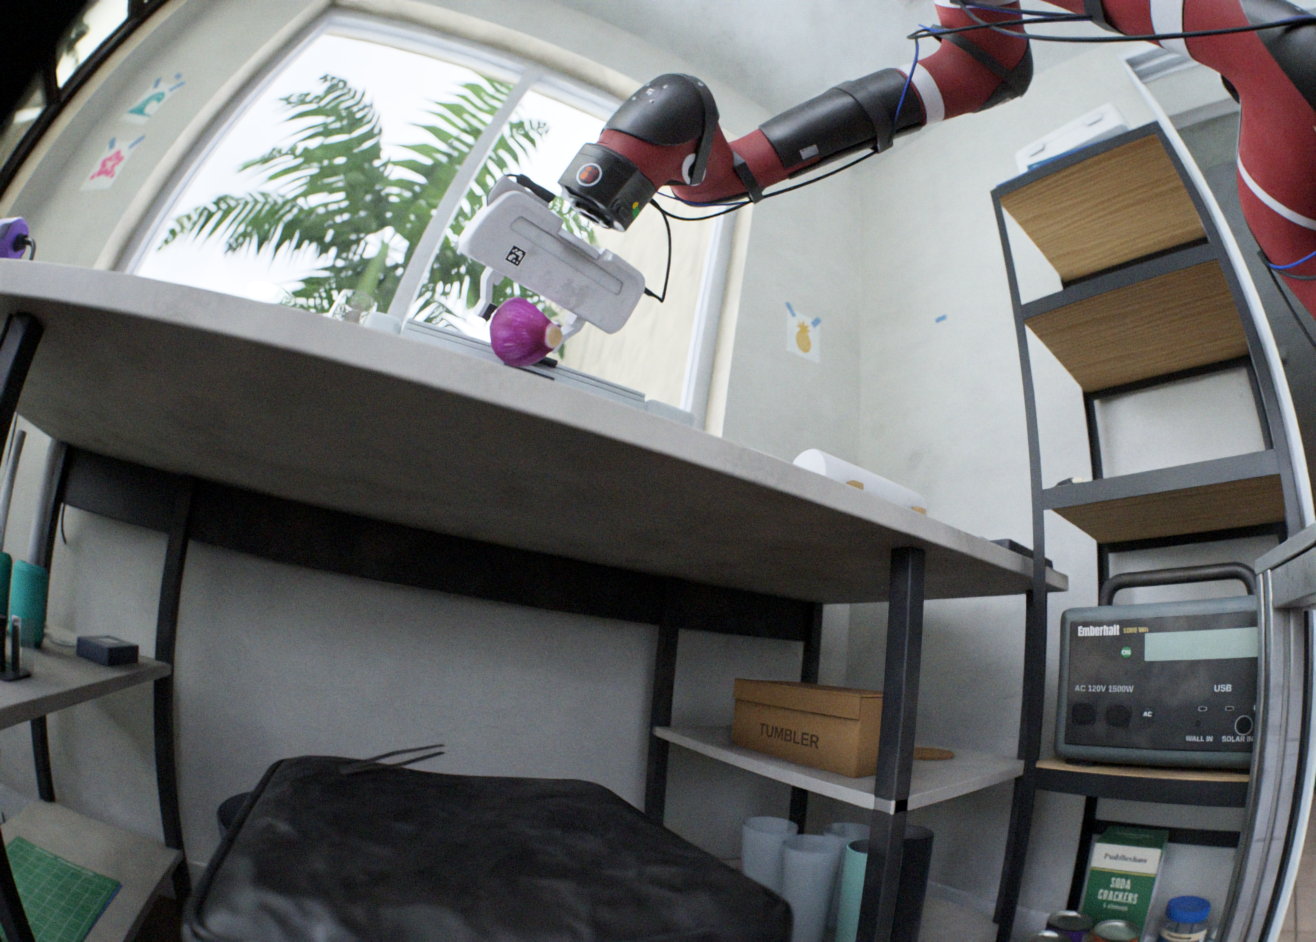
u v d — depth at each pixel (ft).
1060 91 3.454
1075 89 3.317
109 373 0.595
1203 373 2.513
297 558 2.004
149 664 1.263
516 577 2.764
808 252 4.862
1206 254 1.668
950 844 3.399
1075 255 3.064
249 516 1.839
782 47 3.910
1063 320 2.490
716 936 0.724
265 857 0.481
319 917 0.428
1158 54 2.390
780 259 4.599
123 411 0.820
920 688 3.932
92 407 0.734
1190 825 2.183
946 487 4.095
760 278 4.410
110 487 1.245
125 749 1.239
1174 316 2.190
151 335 0.528
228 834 0.529
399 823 0.865
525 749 2.845
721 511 1.697
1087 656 2.029
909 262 4.805
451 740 2.577
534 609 2.994
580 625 3.167
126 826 1.107
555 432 1.127
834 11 3.405
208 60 1.108
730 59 4.091
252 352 0.690
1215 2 0.473
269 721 1.917
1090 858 2.601
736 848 3.668
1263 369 1.481
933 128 4.759
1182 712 1.646
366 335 0.809
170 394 0.788
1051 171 2.366
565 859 0.834
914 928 2.077
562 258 1.463
